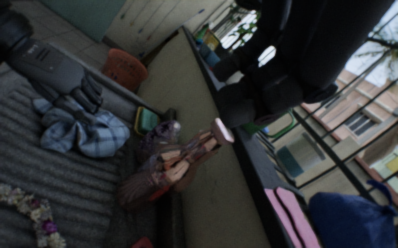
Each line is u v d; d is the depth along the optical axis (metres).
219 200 0.252
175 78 0.812
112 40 1.927
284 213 0.182
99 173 0.271
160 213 0.297
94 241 0.190
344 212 0.247
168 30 1.993
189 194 0.310
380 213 0.214
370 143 0.371
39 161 0.199
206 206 0.263
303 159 0.392
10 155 0.168
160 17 1.864
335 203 0.271
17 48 0.107
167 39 1.766
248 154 0.249
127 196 0.235
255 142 0.353
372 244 0.181
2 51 0.097
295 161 0.402
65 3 1.396
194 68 0.681
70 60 0.161
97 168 0.276
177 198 0.308
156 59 1.913
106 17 1.610
